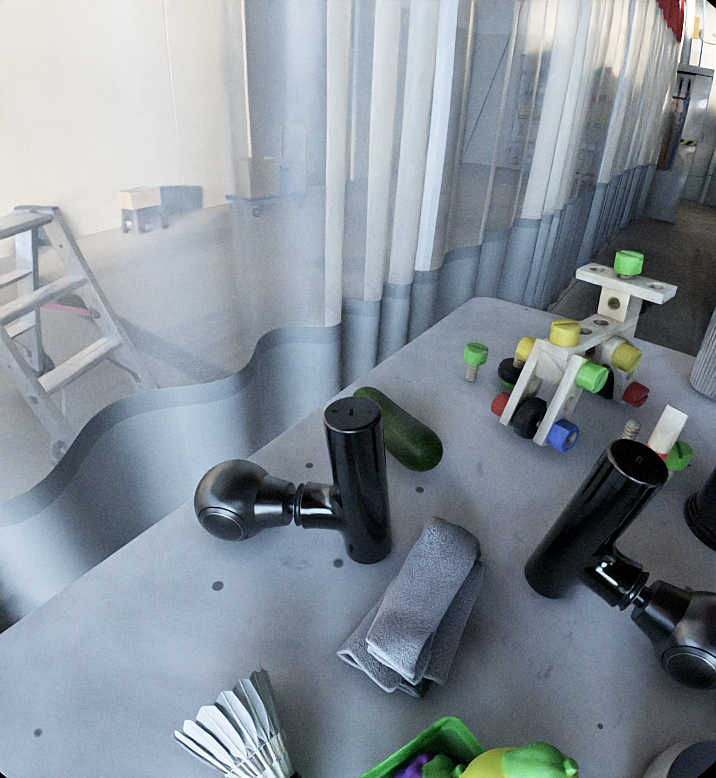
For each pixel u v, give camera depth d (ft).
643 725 0.867
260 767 0.800
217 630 1.060
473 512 1.403
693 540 1.303
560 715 0.903
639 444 0.942
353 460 1.007
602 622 1.089
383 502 1.121
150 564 1.206
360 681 0.972
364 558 1.208
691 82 14.654
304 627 1.078
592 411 1.877
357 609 1.123
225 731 0.736
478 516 1.389
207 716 0.738
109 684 0.929
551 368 1.585
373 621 0.992
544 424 1.588
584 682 0.962
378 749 0.853
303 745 0.855
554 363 1.566
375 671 0.935
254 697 0.788
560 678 0.973
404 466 1.569
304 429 1.724
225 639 1.042
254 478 1.211
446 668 0.935
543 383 2.053
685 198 23.747
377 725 0.893
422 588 1.037
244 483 1.187
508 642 1.052
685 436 1.744
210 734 0.733
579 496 0.993
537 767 0.543
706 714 0.863
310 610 1.117
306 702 0.929
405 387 1.992
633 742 0.838
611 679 0.964
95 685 0.923
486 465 1.584
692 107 14.745
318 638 1.056
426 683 0.955
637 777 0.771
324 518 1.158
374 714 0.912
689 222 17.935
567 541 1.029
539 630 1.077
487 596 1.159
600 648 1.031
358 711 0.917
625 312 1.609
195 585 1.161
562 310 8.906
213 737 0.732
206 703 0.915
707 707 0.878
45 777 0.734
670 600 0.933
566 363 1.524
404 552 1.273
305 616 1.103
